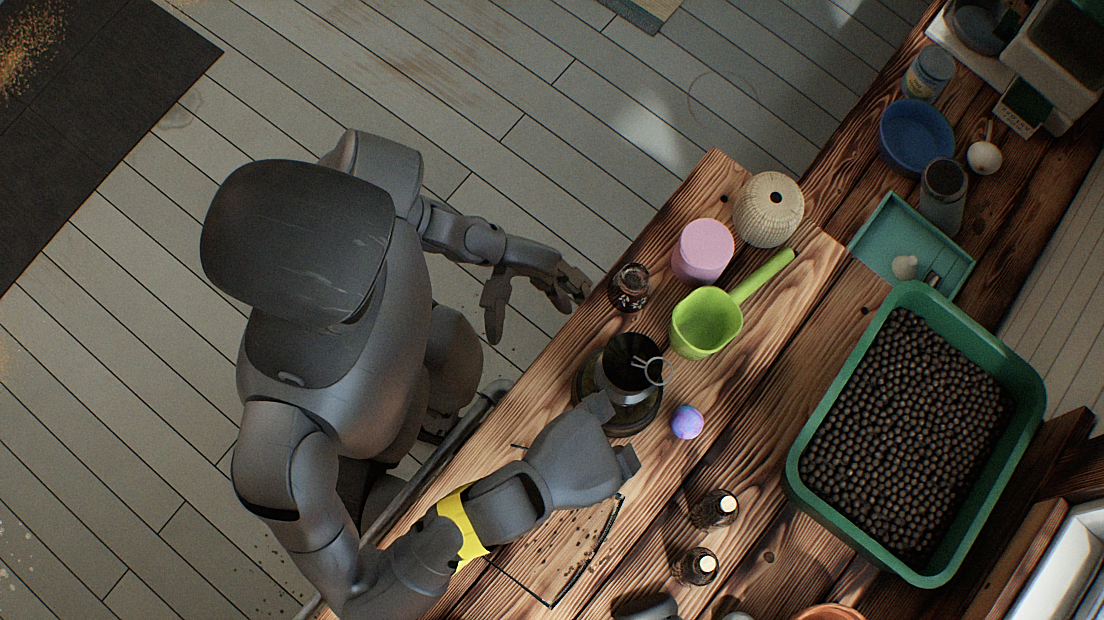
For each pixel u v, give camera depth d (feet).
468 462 3.606
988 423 3.272
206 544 6.482
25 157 7.063
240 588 6.417
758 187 3.472
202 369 6.689
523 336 6.581
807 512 3.423
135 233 6.900
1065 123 5.465
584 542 3.530
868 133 5.754
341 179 2.255
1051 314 4.595
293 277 2.214
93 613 6.451
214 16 7.178
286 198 2.197
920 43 5.844
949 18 5.823
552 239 6.684
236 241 2.217
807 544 3.472
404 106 6.930
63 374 6.754
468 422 3.809
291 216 2.189
